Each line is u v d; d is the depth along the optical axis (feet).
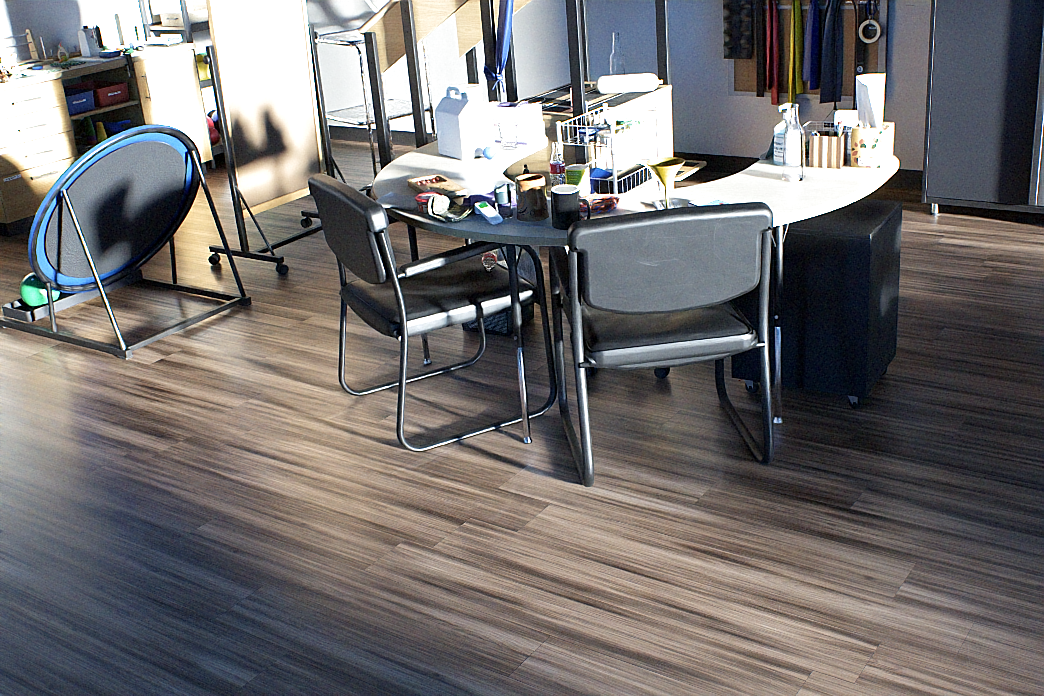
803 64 20.599
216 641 9.905
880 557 10.290
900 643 9.190
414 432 13.257
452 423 13.394
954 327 14.815
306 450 13.051
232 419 13.949
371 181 24.001
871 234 12.024
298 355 15.641
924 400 13.012
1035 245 17.384
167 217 17.803
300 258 19.574
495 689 9.056
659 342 11.302
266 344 16.098
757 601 9.837
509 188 12.022
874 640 9.248
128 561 11.190
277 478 12.498
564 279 11.275
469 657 9.444
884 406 12.953
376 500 11.900
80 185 15.794
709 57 21.869
